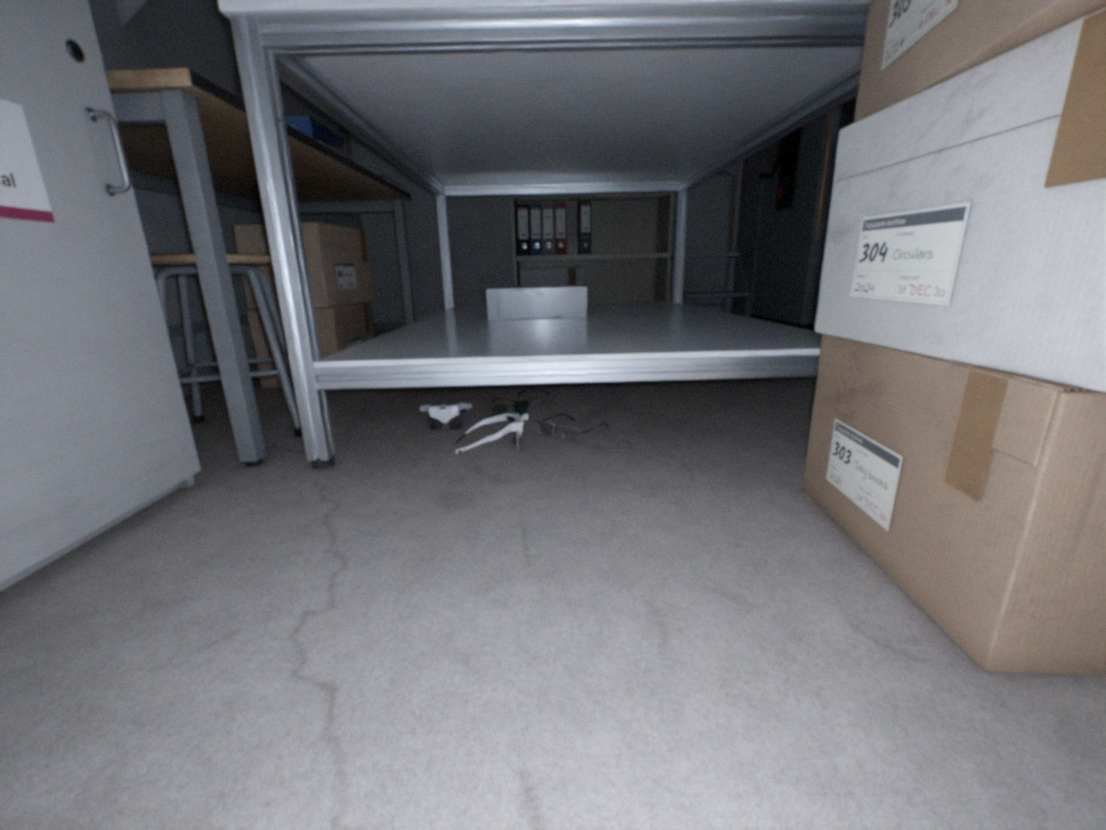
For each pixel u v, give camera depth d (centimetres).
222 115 100.2
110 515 76.8
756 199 309.6
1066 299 40.7
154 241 162.2
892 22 61.7
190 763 41.0
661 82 114.9
